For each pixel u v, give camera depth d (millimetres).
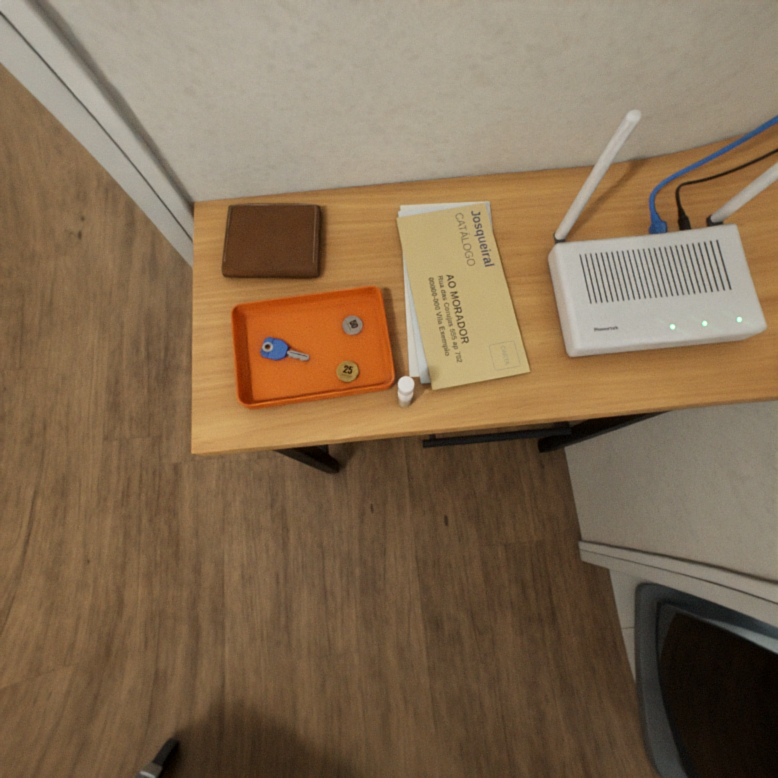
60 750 1109
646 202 521
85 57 388
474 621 1149
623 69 431
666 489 798
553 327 486
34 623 1166
